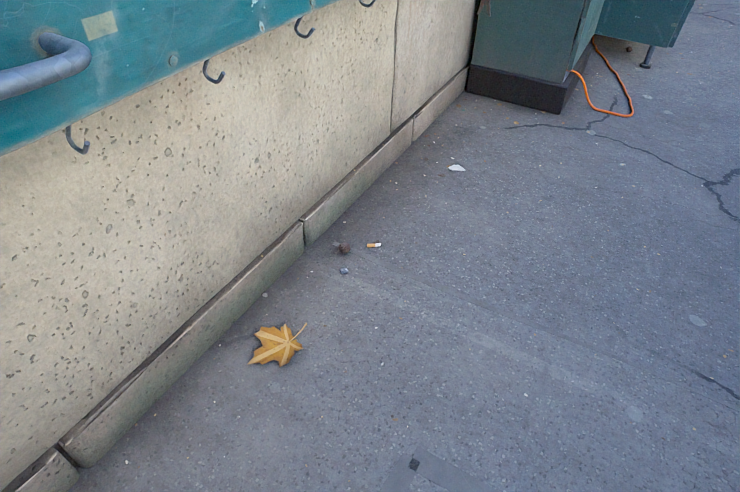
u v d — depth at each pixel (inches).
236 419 29.99
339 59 37.05
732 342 35.05
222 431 29.36
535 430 29.76
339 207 44.88
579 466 27.99
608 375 32.81
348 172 45.08
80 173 21.23
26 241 19.97
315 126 37.25
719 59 79.06
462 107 63.39
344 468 27.83
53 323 22.49
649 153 55.50
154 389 30.19
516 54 60.82
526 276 39.98
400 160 53.32
